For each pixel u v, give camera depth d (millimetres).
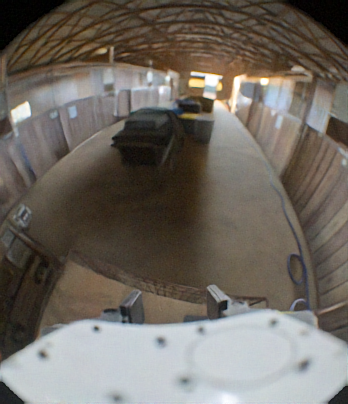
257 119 3618
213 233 1517
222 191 1983
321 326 651
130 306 83
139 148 1548
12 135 1156
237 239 1476
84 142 3227
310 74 2480
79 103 2419
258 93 3333
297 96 2388
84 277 408
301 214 1644
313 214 1376
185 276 1207
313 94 1012
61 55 1951
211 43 3010
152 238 1445
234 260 1316
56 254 1213
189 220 1618
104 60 2583
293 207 1865
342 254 777
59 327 50
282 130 2126
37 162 1977
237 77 6210
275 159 2485
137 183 2010
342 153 799
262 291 1098
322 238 1144
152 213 1659
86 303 353
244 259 1322
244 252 1374
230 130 4219
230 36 2093
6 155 1182
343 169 825
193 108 4840
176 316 359
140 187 1954
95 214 1607
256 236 1506
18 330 418
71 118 2409
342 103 527
